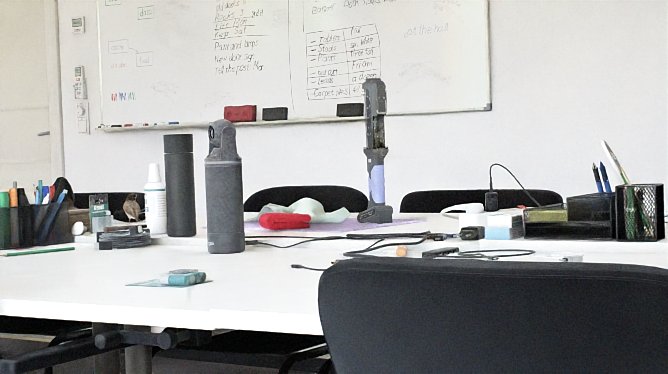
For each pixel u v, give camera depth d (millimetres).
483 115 4330
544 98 4190
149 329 3093
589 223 2113
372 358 1331
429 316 1246
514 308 1187
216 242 2372
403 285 1259
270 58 4845
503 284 1187
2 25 6026
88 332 3554
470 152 4368
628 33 4005
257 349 3007
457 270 1217
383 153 2778
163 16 5165
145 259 2318
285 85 4808
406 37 4475
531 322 1181
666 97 3942
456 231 2531
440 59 4397
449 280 1221
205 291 1776
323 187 3462
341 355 1379
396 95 4513
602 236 2107
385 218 2784
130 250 2533
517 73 4244
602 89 4067
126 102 5316
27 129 5950
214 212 2371
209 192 2377
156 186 2745
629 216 2073
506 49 4264
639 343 1145
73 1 5503
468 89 4337
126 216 3609
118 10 5316
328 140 4726
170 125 5076
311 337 3086
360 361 1352
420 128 4483
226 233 2370
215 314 1540
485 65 4293
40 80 5887
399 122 4534
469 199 3190
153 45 5206
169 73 5161
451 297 1223
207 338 1722
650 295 1131
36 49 5892
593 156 4097
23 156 5977
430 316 1245
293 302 1576
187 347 3123
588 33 4085
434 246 2278
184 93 5118
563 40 4138
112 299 1721
